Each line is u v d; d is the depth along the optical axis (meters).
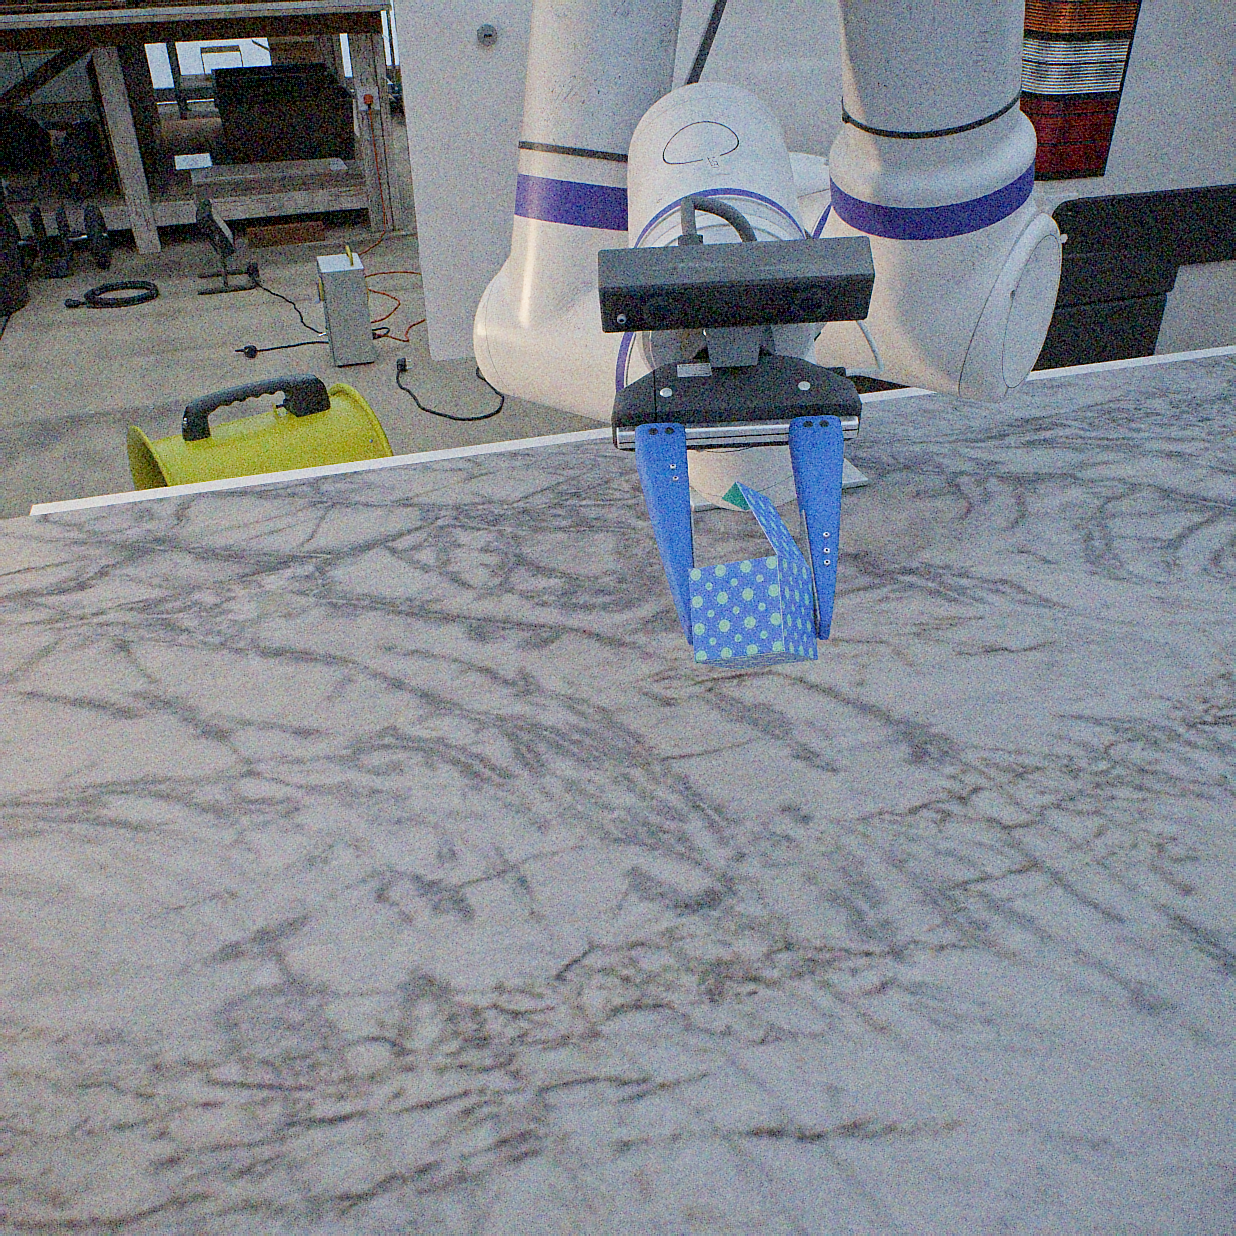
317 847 0.720
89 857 0.714
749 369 0.558
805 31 1.756
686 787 0.763
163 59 7.694
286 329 3.736
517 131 1.704
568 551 1.034
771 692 0.850
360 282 3.314
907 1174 0.532
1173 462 1.174
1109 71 1.872
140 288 4.143
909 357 0.953
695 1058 0.587
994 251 0.884
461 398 3.210
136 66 5.158
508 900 0.680
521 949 0.648
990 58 0.790
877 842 0.717
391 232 4.767
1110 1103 0.561
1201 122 1.991
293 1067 0.585
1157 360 1.430
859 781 0.765
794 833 0.724
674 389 0.551
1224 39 1.919
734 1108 0.562
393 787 0.767
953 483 1.139
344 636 0.922
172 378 3.377
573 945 0.650
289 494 1.139
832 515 0.498
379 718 0.830
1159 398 1.318
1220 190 2.063
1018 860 0.702
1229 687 0.848
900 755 0.787
